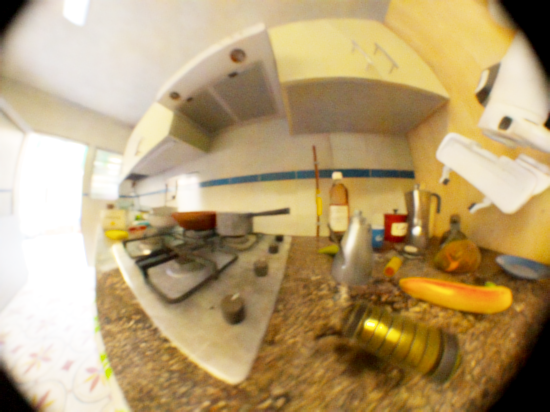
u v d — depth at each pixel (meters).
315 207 0.521
